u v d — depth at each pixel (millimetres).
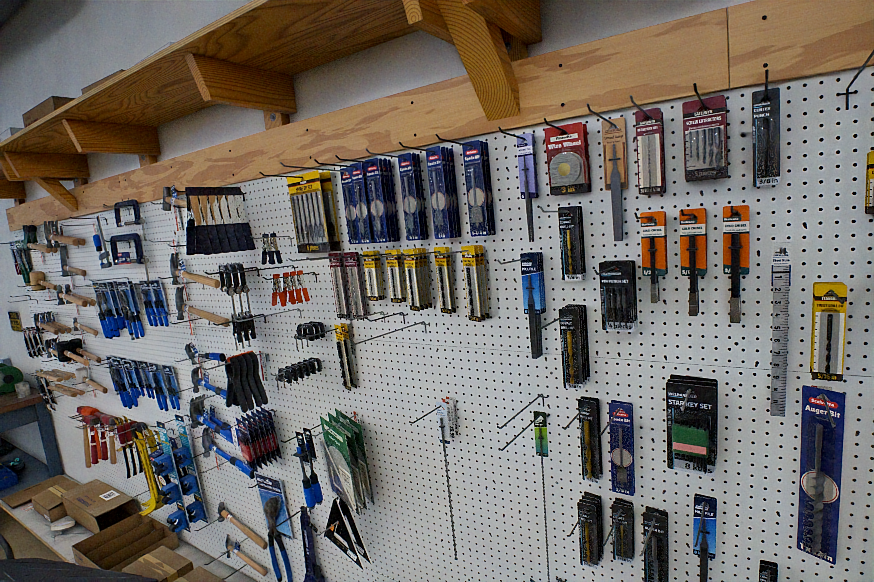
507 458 1369
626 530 1162
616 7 1065
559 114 1107
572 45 1130
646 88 1000
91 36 2316
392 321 1510
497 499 1412
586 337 1166
